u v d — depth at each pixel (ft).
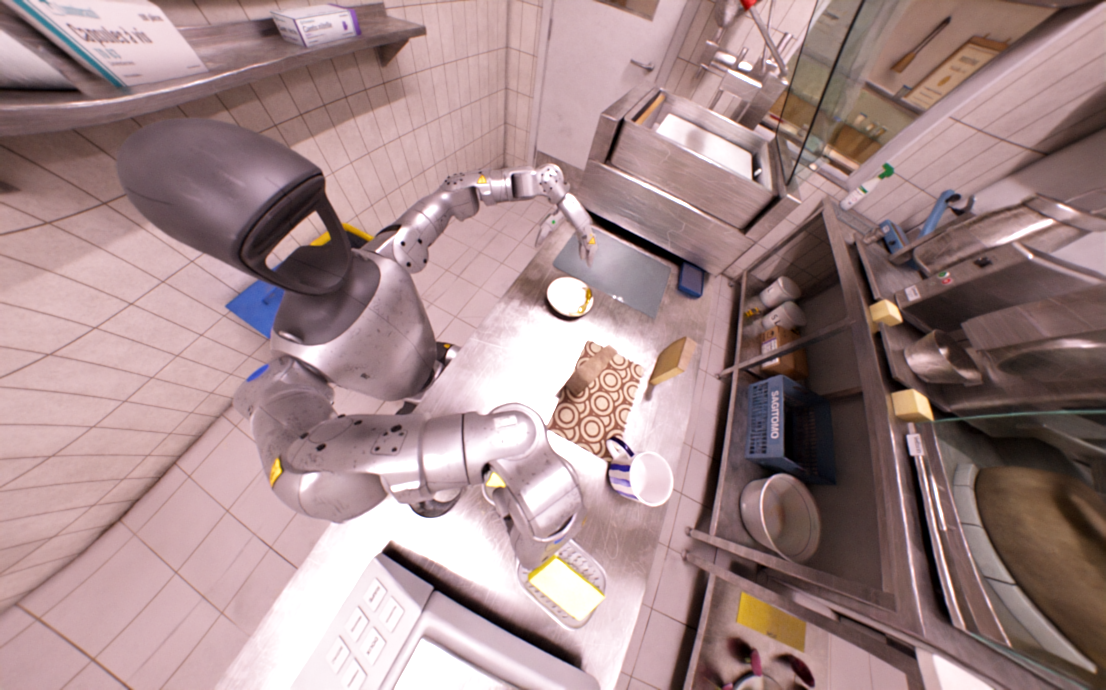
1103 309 1.553
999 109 2.892
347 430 0.542
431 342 1.673
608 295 2.221
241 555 3.015
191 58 1.624
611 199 2.392
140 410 2.680
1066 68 2.616
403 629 0.928
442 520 1.333
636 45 4.279
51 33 1.289
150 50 1.481
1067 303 1.661
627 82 4.820
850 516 3.338
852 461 3.677
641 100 2.162
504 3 4.418
